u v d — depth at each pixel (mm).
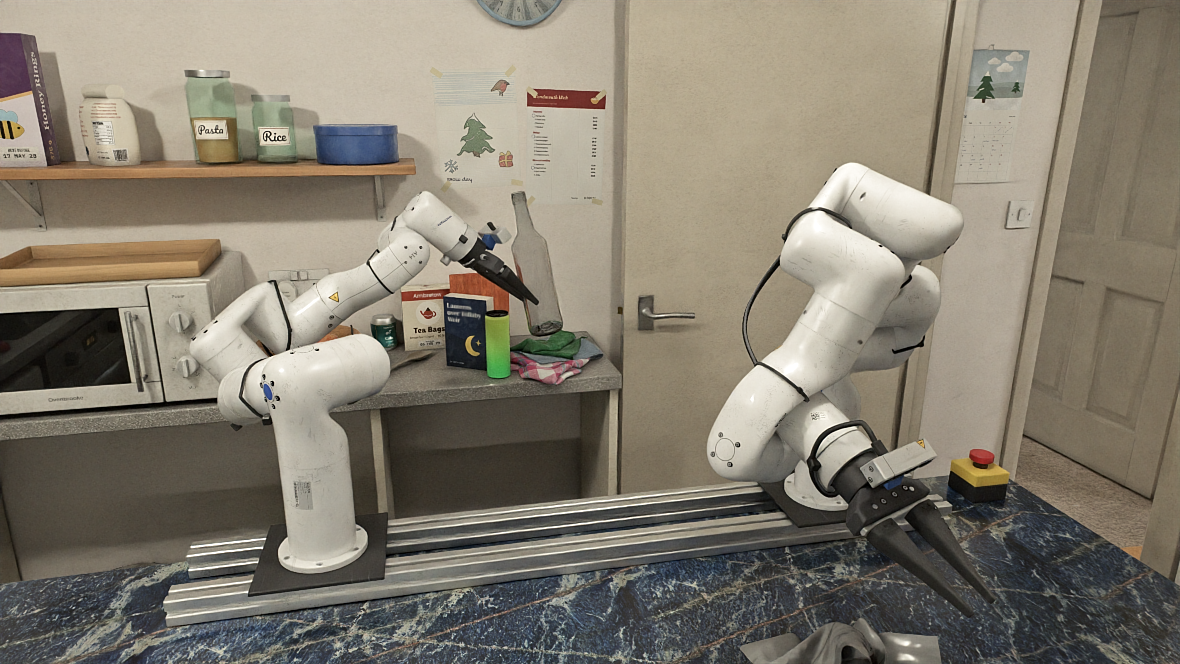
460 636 1032
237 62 1814
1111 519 2966
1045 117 2347
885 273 897
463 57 1923
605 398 1931
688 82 1907
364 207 1969
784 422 937
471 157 1994
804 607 1093
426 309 2000
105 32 1740
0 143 1625
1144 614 1087
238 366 1259
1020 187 2396
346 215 1964
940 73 2078
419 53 1897
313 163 1782
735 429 921
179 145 1835
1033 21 2249
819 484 915
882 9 1951
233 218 1906
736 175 1999
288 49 1831
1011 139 2335
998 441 2659
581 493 2306
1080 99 2339
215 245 1814
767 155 2000
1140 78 3017
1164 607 1102
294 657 994
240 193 1894
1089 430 3341
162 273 1610
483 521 1234
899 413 2360
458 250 1463
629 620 1064
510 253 2088
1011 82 2283
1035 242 2465
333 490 1085
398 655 997
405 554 1216
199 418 1648
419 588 1117
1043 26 2261
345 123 1904
